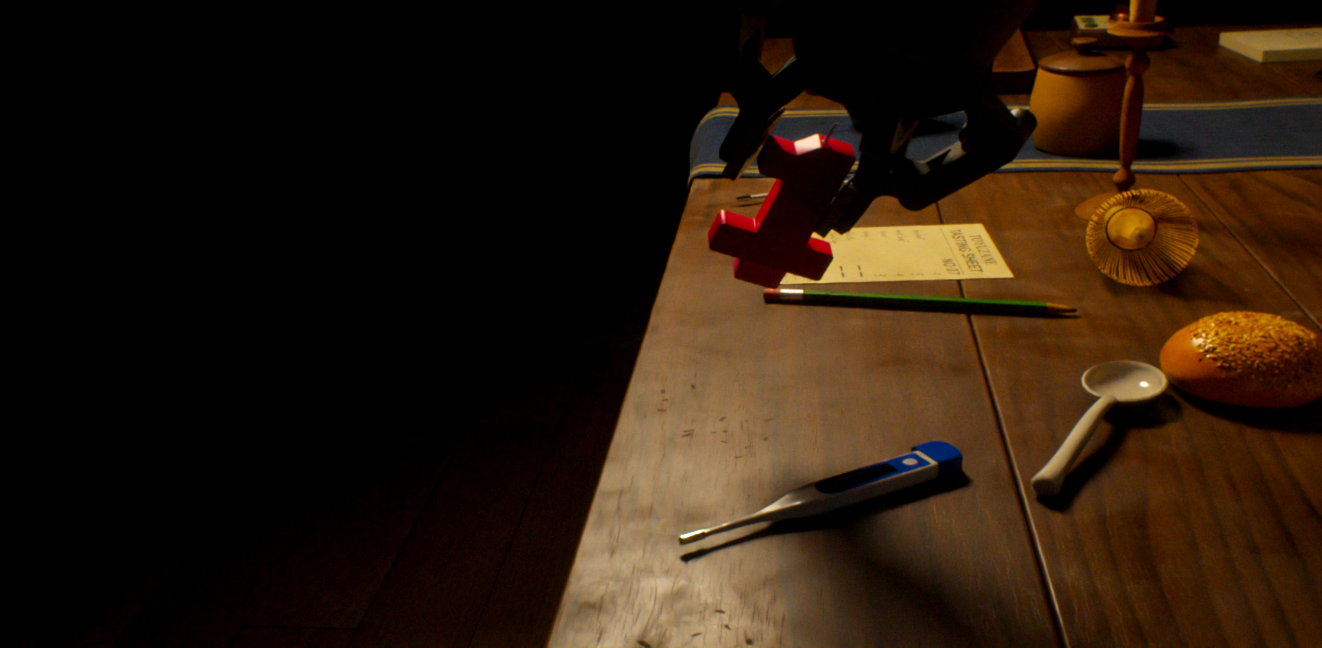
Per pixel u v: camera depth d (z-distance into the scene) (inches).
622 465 22.74
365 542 72.16
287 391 91.54
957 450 21.87
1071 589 18.65
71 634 65.27
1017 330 27.49
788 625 18.17
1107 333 27.13
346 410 88.18
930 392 24.89
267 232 126.67
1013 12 16.82
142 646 64.06
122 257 87.80
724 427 23.92
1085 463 22.05
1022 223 34.08
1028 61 48.84
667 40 132.25
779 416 24.24
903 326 27.98
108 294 93.67
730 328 28.33
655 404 24.96
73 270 85.71
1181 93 46.94
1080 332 27.24
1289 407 23.33
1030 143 41.38
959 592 18.71
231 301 109.09
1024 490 21.31
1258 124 42.26
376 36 135.25
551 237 121.11
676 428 23.98
